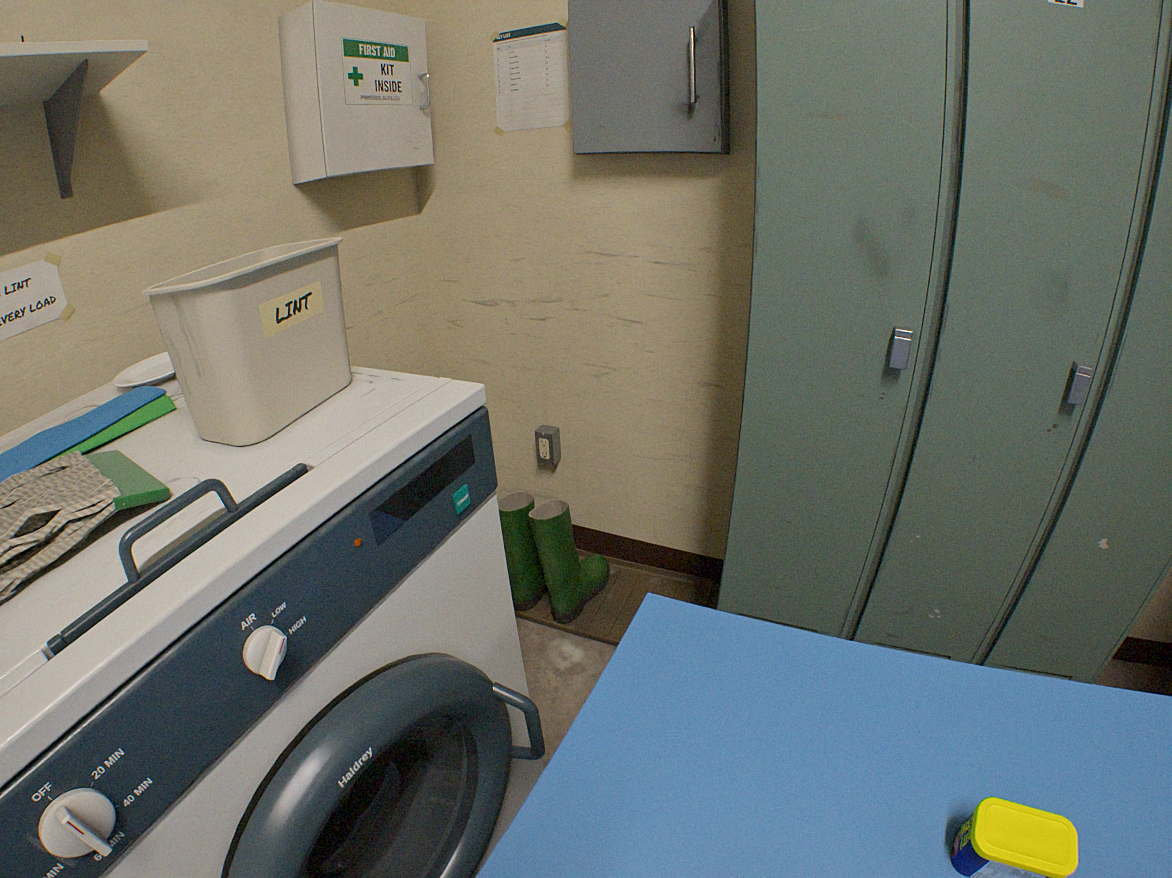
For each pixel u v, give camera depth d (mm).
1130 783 321
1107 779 333
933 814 356
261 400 478
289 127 1043
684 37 970
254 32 879
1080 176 523
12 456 457
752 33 972
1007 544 803
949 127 584
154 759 270
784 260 783
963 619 903
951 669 492
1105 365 623
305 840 356
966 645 923
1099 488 683
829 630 1052
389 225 1445
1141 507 654
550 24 1129
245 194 1006
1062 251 580
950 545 857
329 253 531
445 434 550
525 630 1564
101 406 576
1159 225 490
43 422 590
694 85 981
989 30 493
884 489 873
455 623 624
